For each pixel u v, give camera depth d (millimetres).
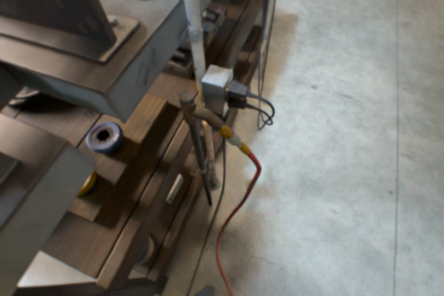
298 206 1107
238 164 1214
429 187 1150
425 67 1563
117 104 309
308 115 1365
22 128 253
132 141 620
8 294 229
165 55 386
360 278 959
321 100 1419
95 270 484
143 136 627
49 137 247
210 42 820
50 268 975
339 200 1120
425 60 1596
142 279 750
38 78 314
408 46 1667
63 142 244
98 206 536
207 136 727
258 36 1443
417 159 1225
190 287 933
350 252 1008
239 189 1149
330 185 1157
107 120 653
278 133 1305
